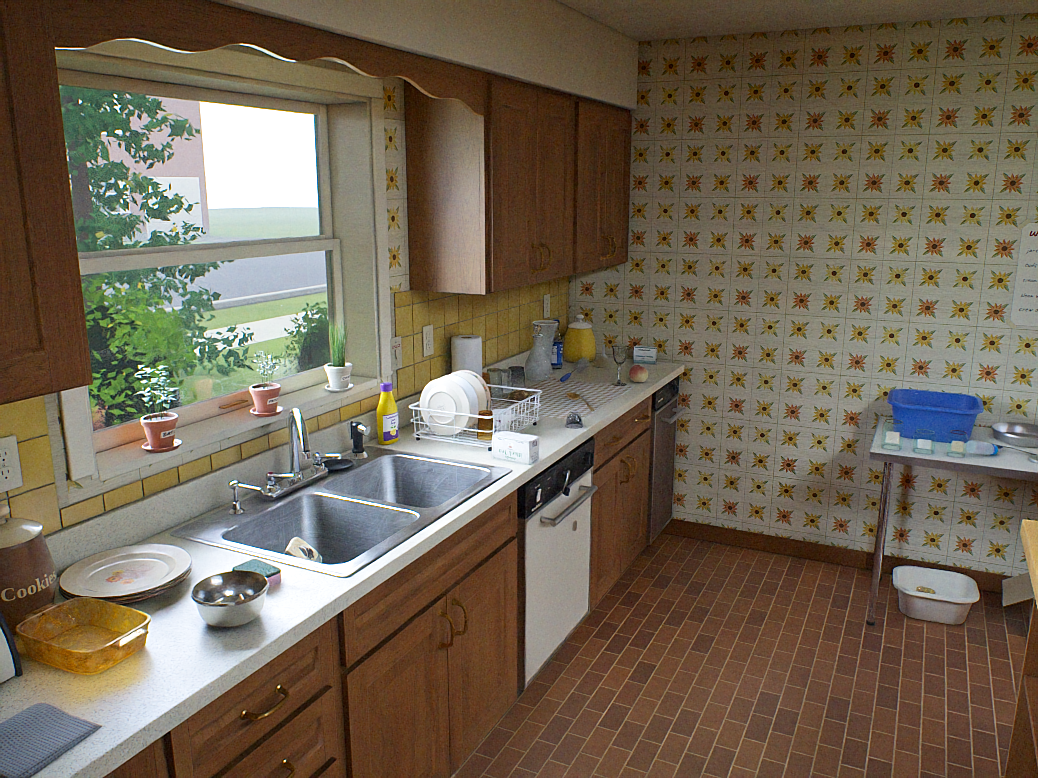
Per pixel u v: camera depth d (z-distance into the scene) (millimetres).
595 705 2924
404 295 2993
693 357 4137
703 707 2911
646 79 3955
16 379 1399
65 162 1456
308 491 2385
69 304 1473
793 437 4002
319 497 2372
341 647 1877
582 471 3069
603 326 4313
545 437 2919
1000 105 3353
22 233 1390
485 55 2662
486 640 2526
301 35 1951
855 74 3561
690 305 4090
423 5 2326
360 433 2661
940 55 3409
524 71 2915
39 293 1421
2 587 1563
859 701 2940
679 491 4318
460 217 2877
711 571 3958
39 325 1431
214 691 1468
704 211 3965
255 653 1554
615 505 3528
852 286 3745
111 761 1282
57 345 1460
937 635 3378
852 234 3700
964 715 2856
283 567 1908
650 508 3979
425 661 2210
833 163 3673
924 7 3171
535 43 2969
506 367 3761
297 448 2399
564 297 4308
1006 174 3394
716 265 3993
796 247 3816
